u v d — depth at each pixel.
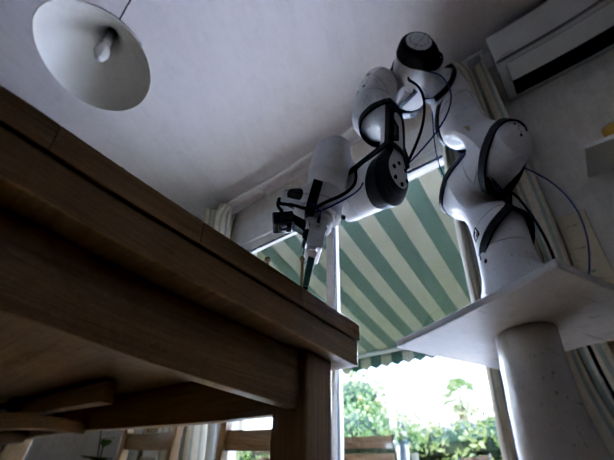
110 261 0.370
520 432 0.555
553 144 1.716
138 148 2.895
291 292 0.528
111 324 0.353
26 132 0.294
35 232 0.319
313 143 2.784
